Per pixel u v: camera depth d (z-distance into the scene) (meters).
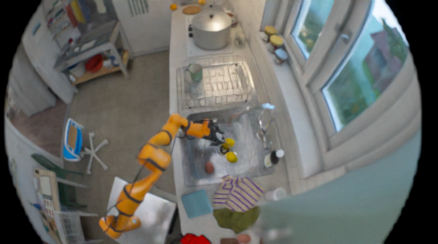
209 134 1.000
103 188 1.690
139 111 2.089
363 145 0.414
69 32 1.509
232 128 1.238
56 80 1.702
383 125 0.305
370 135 0.376
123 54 2.191
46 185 0.935
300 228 0.179
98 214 1.542
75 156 1.267
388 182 0.072
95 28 1.679
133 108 2.106
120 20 1.761
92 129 1.988
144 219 0.844
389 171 0.099
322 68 0.658
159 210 0.872
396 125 0.235
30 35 0.618
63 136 1.928
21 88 1.177
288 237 0.214
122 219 0.546
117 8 1.564
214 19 1.112
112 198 0.880
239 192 0.854
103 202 1.618
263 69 1.109
